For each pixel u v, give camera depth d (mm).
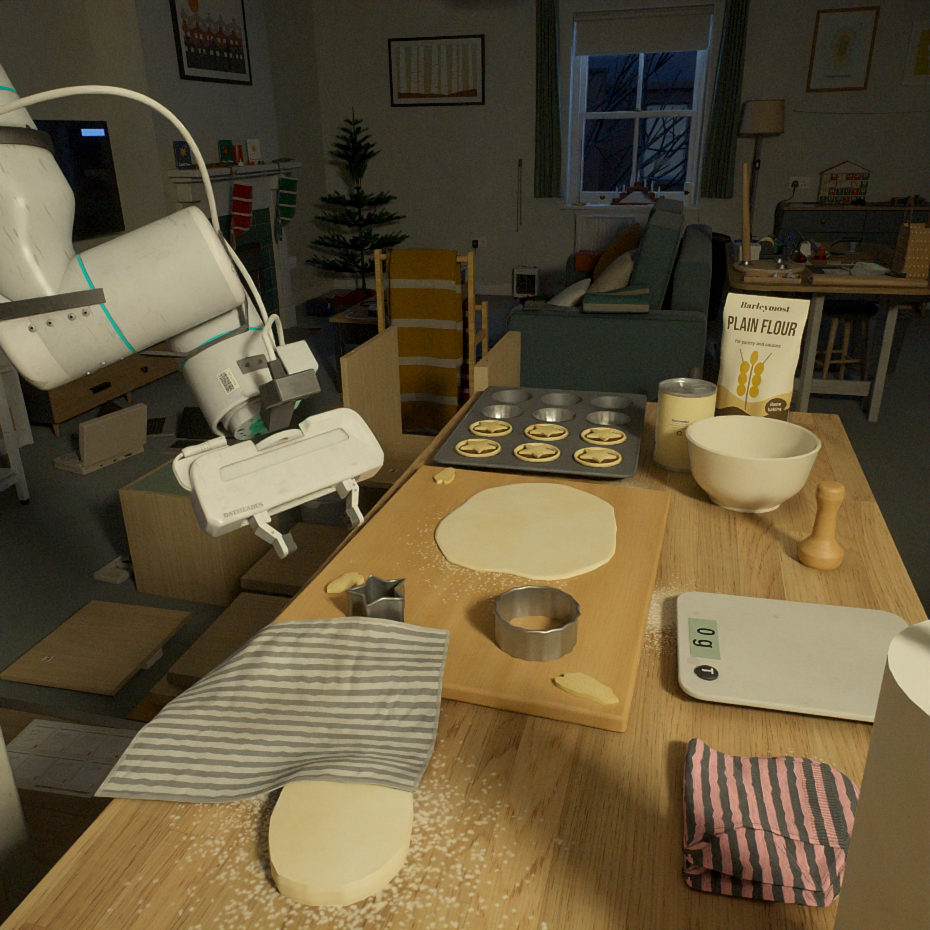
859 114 6000
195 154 720
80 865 530
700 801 552
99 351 747
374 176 7111
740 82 6016
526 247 6981
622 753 614
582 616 756
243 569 2563
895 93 5899
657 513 956
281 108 6399
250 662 706
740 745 620
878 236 5887
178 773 599
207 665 2034
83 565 2770
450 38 6525
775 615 751
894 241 5872
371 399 2246
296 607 778
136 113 4505
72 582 2666
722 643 711
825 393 4076
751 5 5936
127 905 502
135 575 2576
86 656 2217
